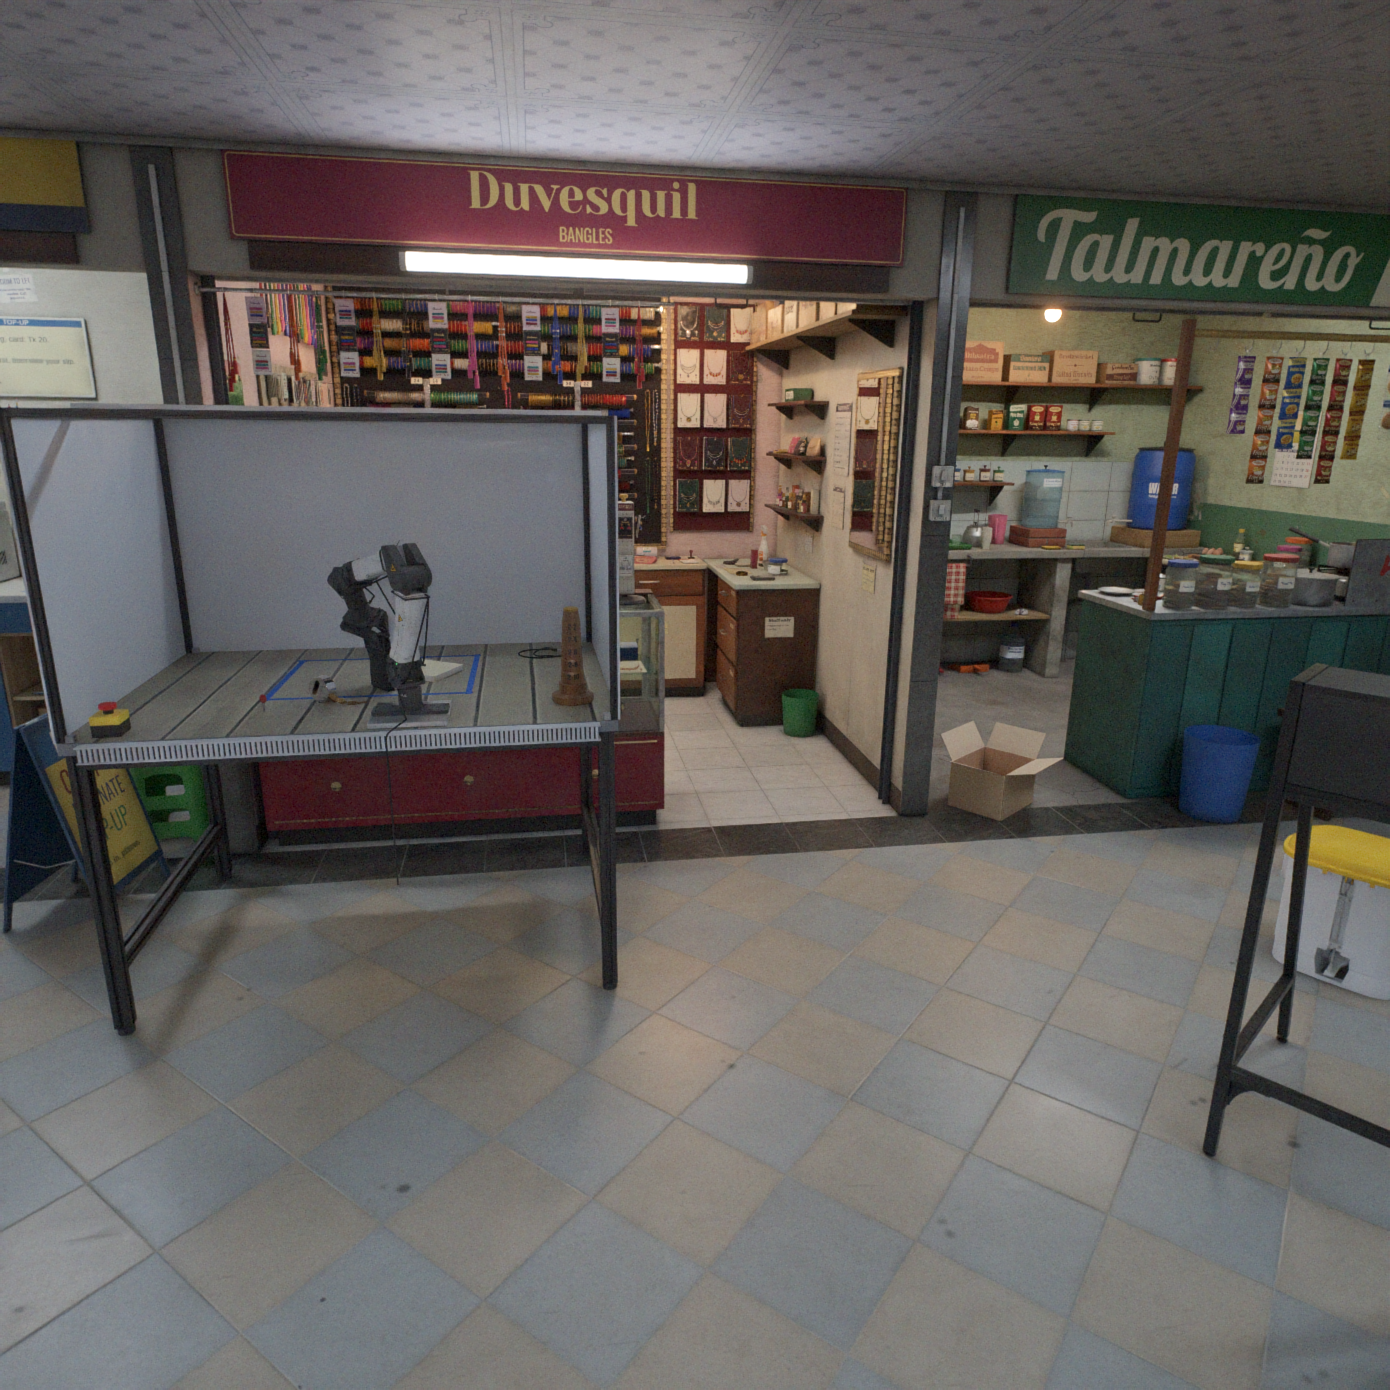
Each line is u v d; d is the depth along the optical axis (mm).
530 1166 2144
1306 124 2730
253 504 3183
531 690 2857
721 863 3638
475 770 3757
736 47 2225
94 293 4285
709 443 5746
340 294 3264
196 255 3107
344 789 3689
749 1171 2137
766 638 5172
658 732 3843
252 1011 2693
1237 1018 2091
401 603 2463
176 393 3195
